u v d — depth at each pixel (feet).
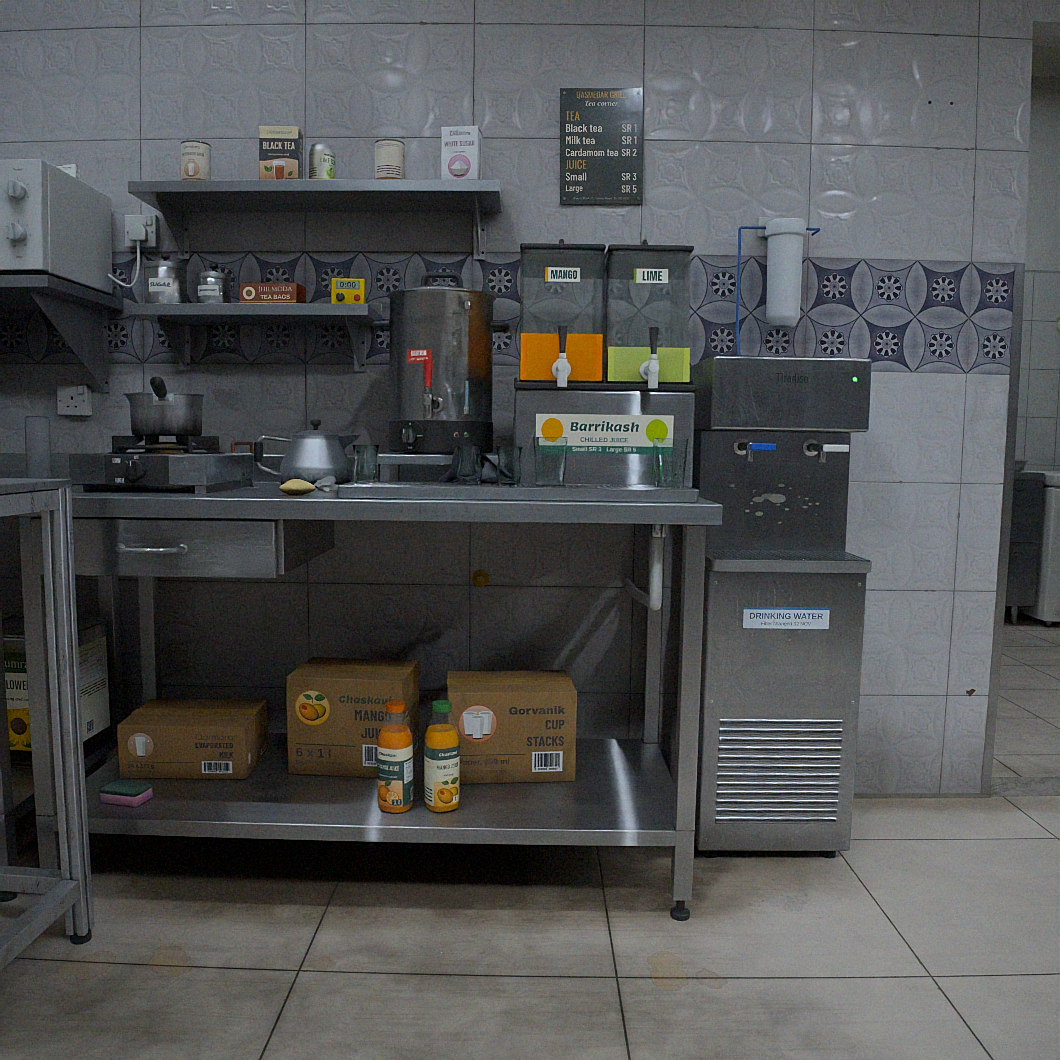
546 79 7.642
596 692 8.197
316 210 7.691
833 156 7.687
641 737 8.238
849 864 6.927
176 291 7.334
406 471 7.748
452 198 7.285
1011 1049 4.710
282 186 7.071
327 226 7.787
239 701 7.428
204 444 6.860
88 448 8.005
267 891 6.412
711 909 6.247
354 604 8.132
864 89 7.625
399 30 7.608
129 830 6.066
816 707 6.819
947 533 8.020
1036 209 17.671
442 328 6.513
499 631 8.146
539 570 8.085
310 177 7.360
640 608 8.114
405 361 6.612
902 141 7.668
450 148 7.247
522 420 6.402
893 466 7.962
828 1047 4.763
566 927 6.000
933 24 7.560
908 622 8.107
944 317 7.821
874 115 7.647
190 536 5.787
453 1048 4.750
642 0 7.565
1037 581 16.279
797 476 7.129
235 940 5.758
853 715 6.823
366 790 6.669
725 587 6.729
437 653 8.172
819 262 7.783
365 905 6.249
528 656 8.168
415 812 6.286
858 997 5.212
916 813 7.899
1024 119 7.636
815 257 7.779
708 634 6.767
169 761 6.784
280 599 8.133
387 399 7.939
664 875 6.750
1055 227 17.703
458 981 5.367
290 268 7.827
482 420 6.758
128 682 8.227
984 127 7.647
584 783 6.869
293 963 5.517
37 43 7.637
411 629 8.151
